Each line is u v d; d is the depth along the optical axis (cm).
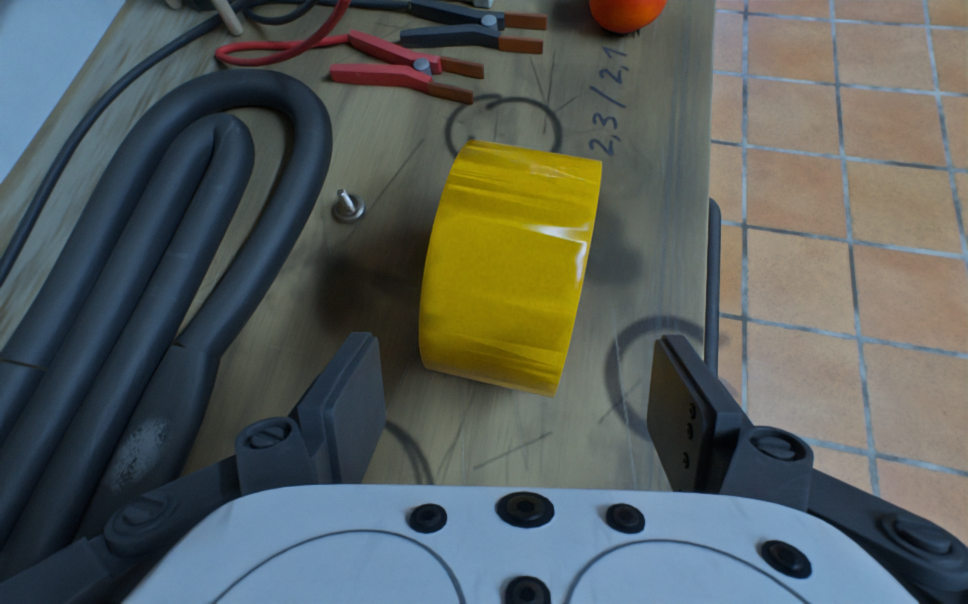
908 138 136.3
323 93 36.3
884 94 142.4
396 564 6.0
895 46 148.9
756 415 109.9
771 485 8.3
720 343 116.5
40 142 35.5
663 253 30.2
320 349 28.7
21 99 36.7
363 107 35.6
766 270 123.1
